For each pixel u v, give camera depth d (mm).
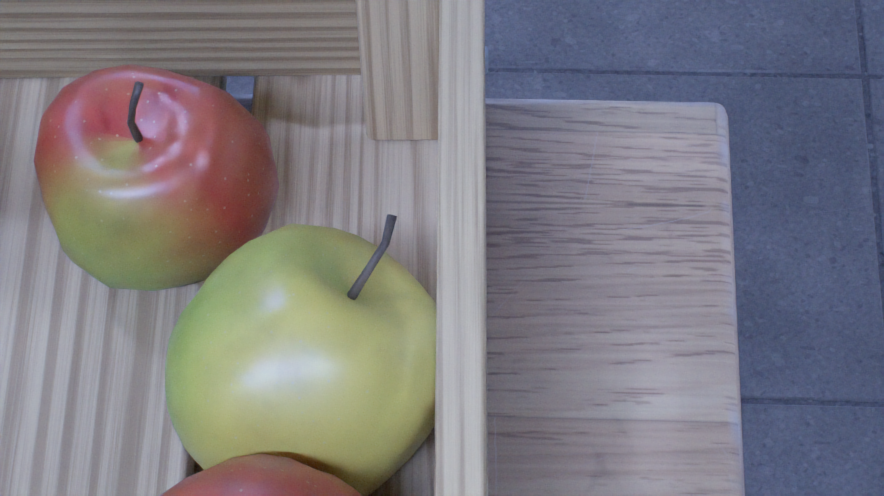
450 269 409
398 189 571
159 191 514
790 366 1570
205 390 478
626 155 589
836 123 1700
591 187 583
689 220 576
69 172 519
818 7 1771
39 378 539
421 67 555
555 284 565
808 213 1650
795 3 1774
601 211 579
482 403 392
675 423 540
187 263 528
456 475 383
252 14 573
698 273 566
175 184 515
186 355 483
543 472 532
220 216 521
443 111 431
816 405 1553
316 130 583
